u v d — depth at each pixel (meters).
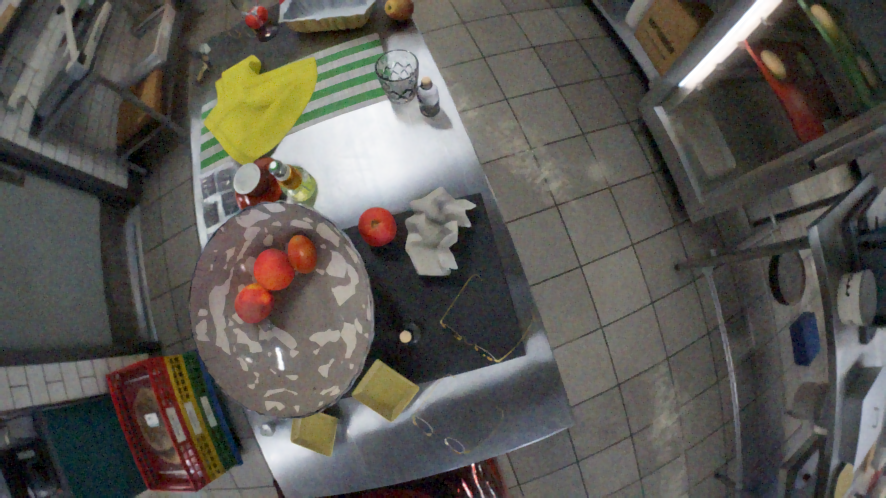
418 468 0.534
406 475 0.533
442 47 1.630
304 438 0.540
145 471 1.019
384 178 0.601
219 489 1.359
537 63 1.603
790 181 0.669
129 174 1.501
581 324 1.432
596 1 1.388
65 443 0.629
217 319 0.502
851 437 0.408
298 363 0.534
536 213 1.501
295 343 0.550
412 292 0.571
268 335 0.549
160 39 1.313
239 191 0.540
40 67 0.644
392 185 0.599
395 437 0.543
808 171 0.583
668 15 1.049
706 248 1.452
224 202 0.601
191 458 1.030
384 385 0.546
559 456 1.356
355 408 0.551
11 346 0.505
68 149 0.966
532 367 0.552
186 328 1.480
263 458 1.386
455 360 0.555
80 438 0.728
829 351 0.542
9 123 0.509
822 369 1.302
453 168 0.599
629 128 1.543
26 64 0.529
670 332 1.409
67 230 0.989
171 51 1.399
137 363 0.977
